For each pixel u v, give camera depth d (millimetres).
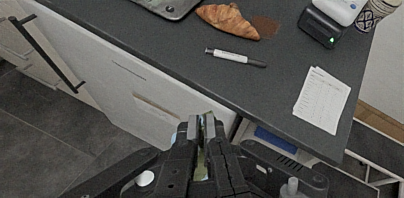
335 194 1153
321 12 594
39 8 490
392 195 1481
